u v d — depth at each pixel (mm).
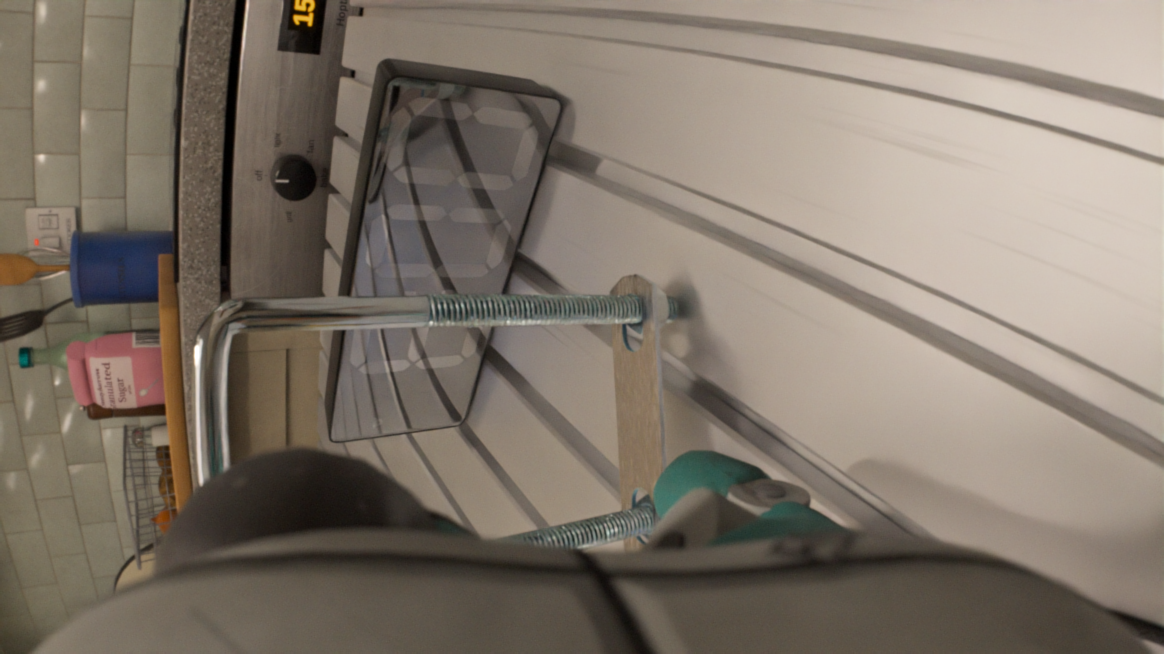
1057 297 107
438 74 207
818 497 154
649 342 177
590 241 223
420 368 276
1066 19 99
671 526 51
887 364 137
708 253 179
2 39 793
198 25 493
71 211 948
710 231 180
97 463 1133
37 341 991
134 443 972
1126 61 92
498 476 294
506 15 289
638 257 203
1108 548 99
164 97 978
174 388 681
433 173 222
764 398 166
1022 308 112
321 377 565
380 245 229
